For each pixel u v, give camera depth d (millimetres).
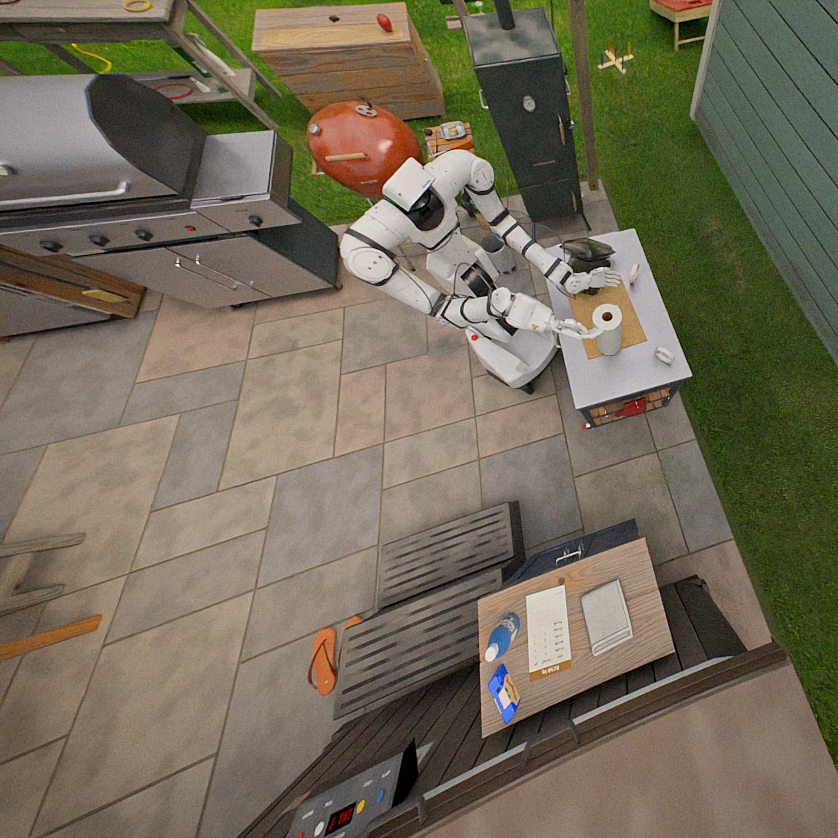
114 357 2368
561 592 1161
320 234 2490
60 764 1639
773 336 2413
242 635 1772
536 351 2046
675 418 2167
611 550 1212
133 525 1975
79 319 2332
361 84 3033
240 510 1988
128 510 2004
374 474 2046
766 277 2615
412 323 2467
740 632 1738
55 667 1760
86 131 1514
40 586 1883
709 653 1118
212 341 2411
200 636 1777
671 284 2608
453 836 856
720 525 1920
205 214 1767
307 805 978
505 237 1273
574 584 1173
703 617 1352
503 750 1025
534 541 1892
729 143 2891
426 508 1967
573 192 2441
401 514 1957
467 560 1702
